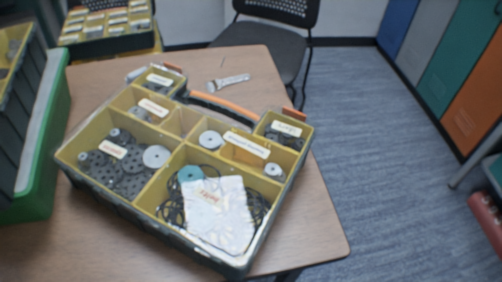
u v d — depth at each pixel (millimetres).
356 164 1624
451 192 1546
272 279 1229
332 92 1974
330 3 2007
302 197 626
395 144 1735
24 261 491
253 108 773
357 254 1313
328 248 560
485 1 1258
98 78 814
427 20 1706
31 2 1254
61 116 656
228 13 1870
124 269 509
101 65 851
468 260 1299
